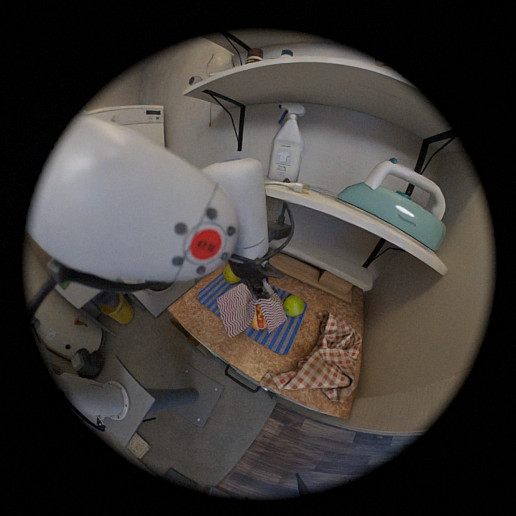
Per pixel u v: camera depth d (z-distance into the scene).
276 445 0.486
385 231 0.199
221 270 0.537
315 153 0.364
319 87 0.160
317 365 0.253
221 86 0.197
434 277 0.177
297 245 0.517
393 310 0.296
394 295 0.320
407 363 0.156
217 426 0.569
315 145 0.347
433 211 0.156
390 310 0.310
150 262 0.057
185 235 0.062
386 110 0.134
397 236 0.189
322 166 0.379
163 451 0.294
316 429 0.568
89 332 0.603
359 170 0.324
